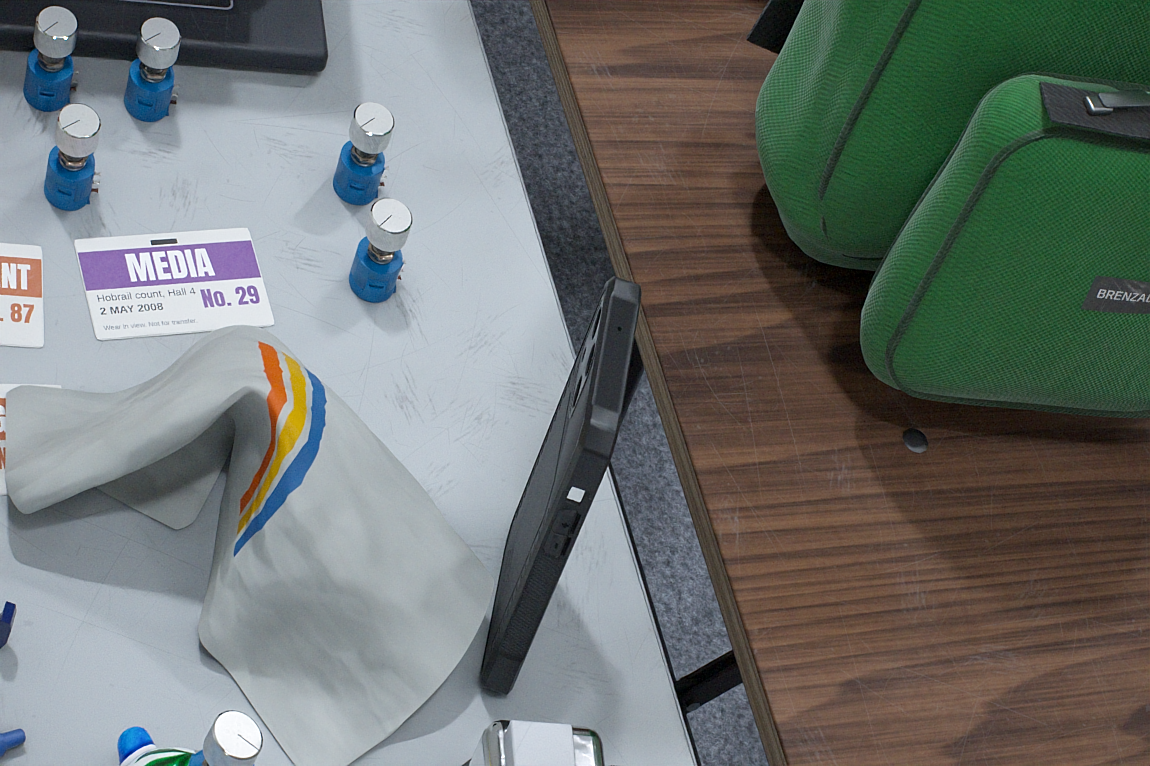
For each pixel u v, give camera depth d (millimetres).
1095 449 1222
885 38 1107
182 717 1042
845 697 1094
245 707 1053
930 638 1126
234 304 1172
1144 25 1084
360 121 1200
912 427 1196
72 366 1126
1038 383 1153
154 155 1211
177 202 1198
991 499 1184
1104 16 1077
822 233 1193
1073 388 1159
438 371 1186
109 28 1227
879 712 1095
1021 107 1049
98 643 1050
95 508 1087
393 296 1204
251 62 1253
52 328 1135
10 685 1026
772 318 1210
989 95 1063
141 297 1159
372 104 1209
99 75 1230
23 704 1023
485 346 1202
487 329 1209
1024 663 1133
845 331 1219
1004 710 1115
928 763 1086
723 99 1287
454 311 1209
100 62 1235
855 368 1207
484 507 1148
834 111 1144
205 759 951
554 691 1102
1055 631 1149
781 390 1185
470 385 1186
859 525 1152
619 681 1115
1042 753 1107
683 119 1270
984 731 1105
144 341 1146
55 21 1181
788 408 1180
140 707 1038
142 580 1074
